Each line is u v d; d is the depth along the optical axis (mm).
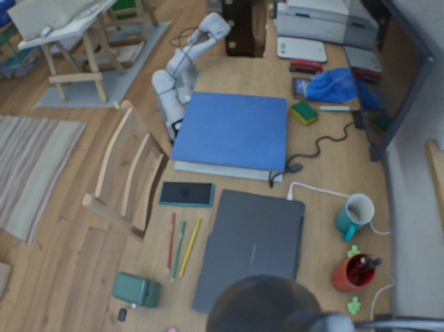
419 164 545
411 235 532
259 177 729
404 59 383
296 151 767
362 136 773
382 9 452
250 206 662
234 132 758
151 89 2124
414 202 549
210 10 2673
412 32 348
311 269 575
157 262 624
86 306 1201
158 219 690
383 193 656
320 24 1038
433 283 393
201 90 955
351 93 879
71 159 1799
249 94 919
